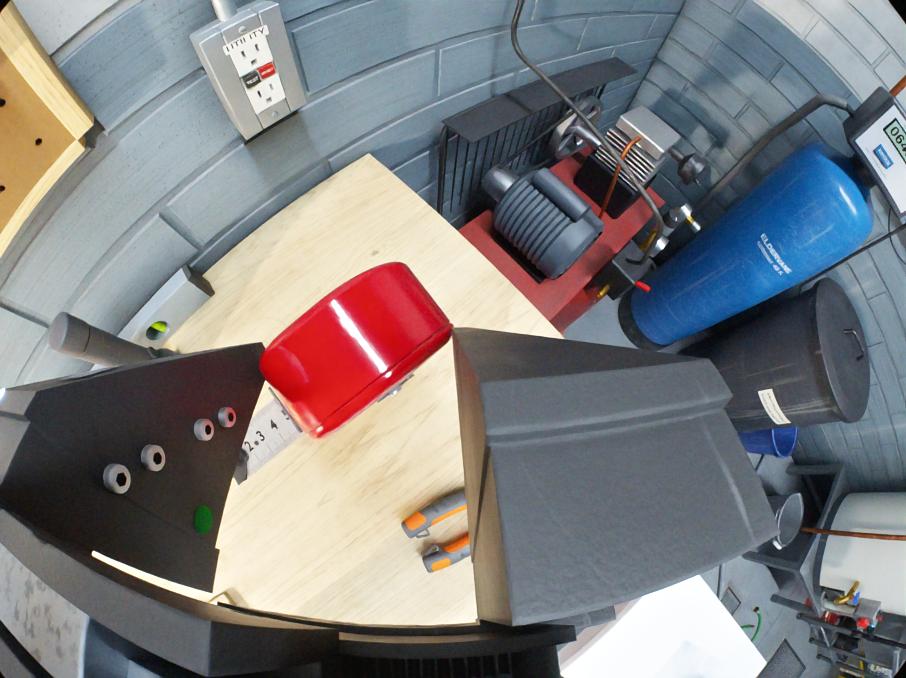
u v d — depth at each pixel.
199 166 0.270
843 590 0.507
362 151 0.442
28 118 0.075
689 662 0.365
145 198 0.241
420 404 0.360
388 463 0.342
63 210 0.163
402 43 0.316
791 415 0.686
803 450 1.152
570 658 0.393
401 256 0.405
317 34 0.239
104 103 0.136
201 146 0.253
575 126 0.689
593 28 0.485
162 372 0.063
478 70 0.442
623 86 0.836
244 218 0.382
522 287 0.696
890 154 0.197
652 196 0.804
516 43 0.372
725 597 1.041
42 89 0.071
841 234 0.394
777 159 0.664
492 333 0.080
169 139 0.217
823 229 0.427
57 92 0.083
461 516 0.331
